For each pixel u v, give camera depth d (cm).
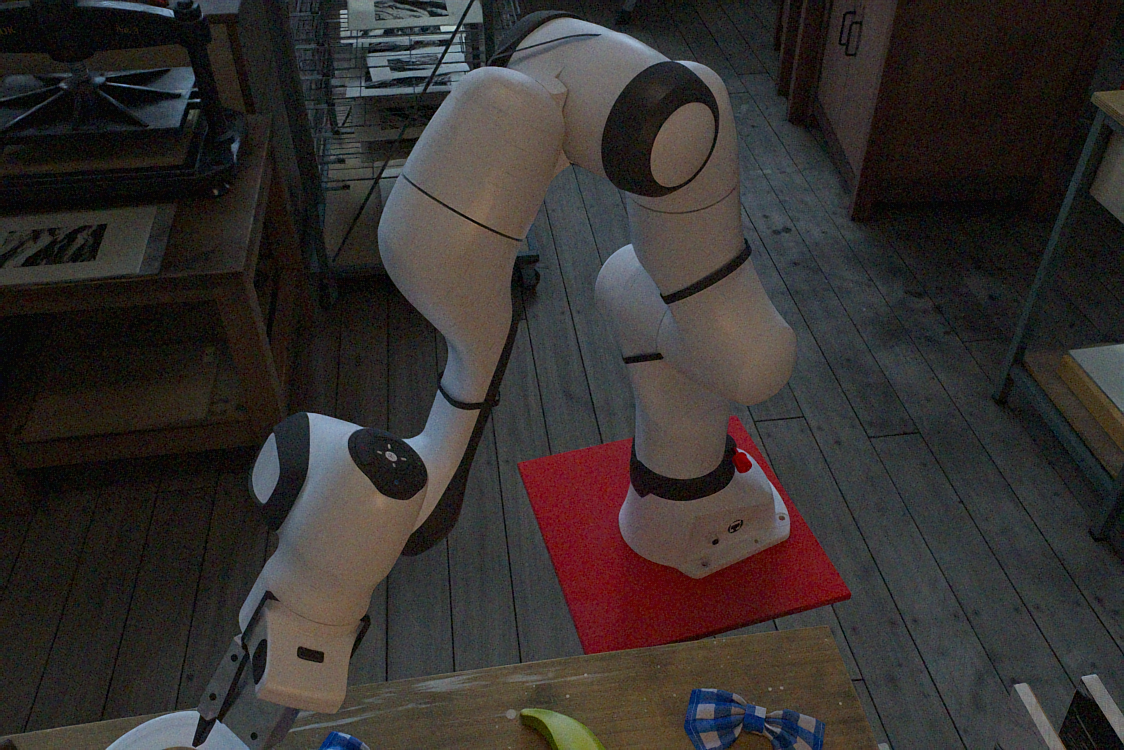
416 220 73.7
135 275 202.9
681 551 121.8
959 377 280.6
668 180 76.5
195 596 223.2
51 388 238.3
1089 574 227.6
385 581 225.8
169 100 226.6
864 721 100.5
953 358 287.1
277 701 71.5
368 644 213.1
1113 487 226.2
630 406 271.2
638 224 94.0
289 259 282.2
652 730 99.7
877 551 232.4
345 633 77.0
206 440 236.5
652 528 122.4
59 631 216.3
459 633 215.0
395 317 302.8
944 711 201.2
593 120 75.6
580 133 77.0
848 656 210.7
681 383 112.6
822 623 217.1
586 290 313.7
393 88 294.9
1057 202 354.0
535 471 136.7
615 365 284.9
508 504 243.7
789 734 98.0
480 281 76.3
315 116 299.6
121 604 221.5
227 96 263.6
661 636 116.2
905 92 316.2
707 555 124.1
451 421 84.6
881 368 283.8
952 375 281.3
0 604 222.0
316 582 74.0
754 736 99.2
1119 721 116.3
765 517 126.1
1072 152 382.3
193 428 233.7
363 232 314.9
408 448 77.5
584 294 312.0
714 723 99.1
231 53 256.6
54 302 206.7
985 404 271.9
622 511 128.7
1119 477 223.8
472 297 76.9
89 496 246.4
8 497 237.3
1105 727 117.5
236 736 87.9
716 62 449.9
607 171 76.9
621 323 108.6
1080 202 231.4
